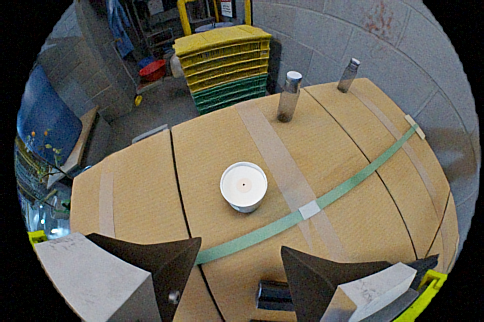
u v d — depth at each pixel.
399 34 0.203
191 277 0.149
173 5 1.825
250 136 0.262
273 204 0.199
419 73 0.211
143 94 1.489
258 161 0.235
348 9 0.314
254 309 0.127
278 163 0.232
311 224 0.181
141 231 0.178
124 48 1.174
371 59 0.368
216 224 0.187
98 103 1.031
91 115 0.884
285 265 0.071
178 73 1.545
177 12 2.003
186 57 0.662
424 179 0.193
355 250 0.154
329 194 0.195
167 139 0.267
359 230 0.169
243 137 0.261
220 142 0.257
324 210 0.190
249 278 0.150
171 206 0.200
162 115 1.245
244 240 0.170
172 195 0.209
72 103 0.802
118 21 0.834
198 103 0.973
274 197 0.204
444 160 0.199
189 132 0.273
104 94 1.009
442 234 0.109
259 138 0.258
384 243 0.150
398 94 0.328
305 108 0.300
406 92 0.293
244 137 0.261
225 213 0.195
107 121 1.255
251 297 0.136
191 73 0.765
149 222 0.186
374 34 0.295
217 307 0.132
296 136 0.260
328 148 0.245
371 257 0.144
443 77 0.120
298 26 0.611
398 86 0.314
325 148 0.245
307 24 0.550
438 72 0.133
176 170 0.243
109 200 0.200
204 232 0.182
